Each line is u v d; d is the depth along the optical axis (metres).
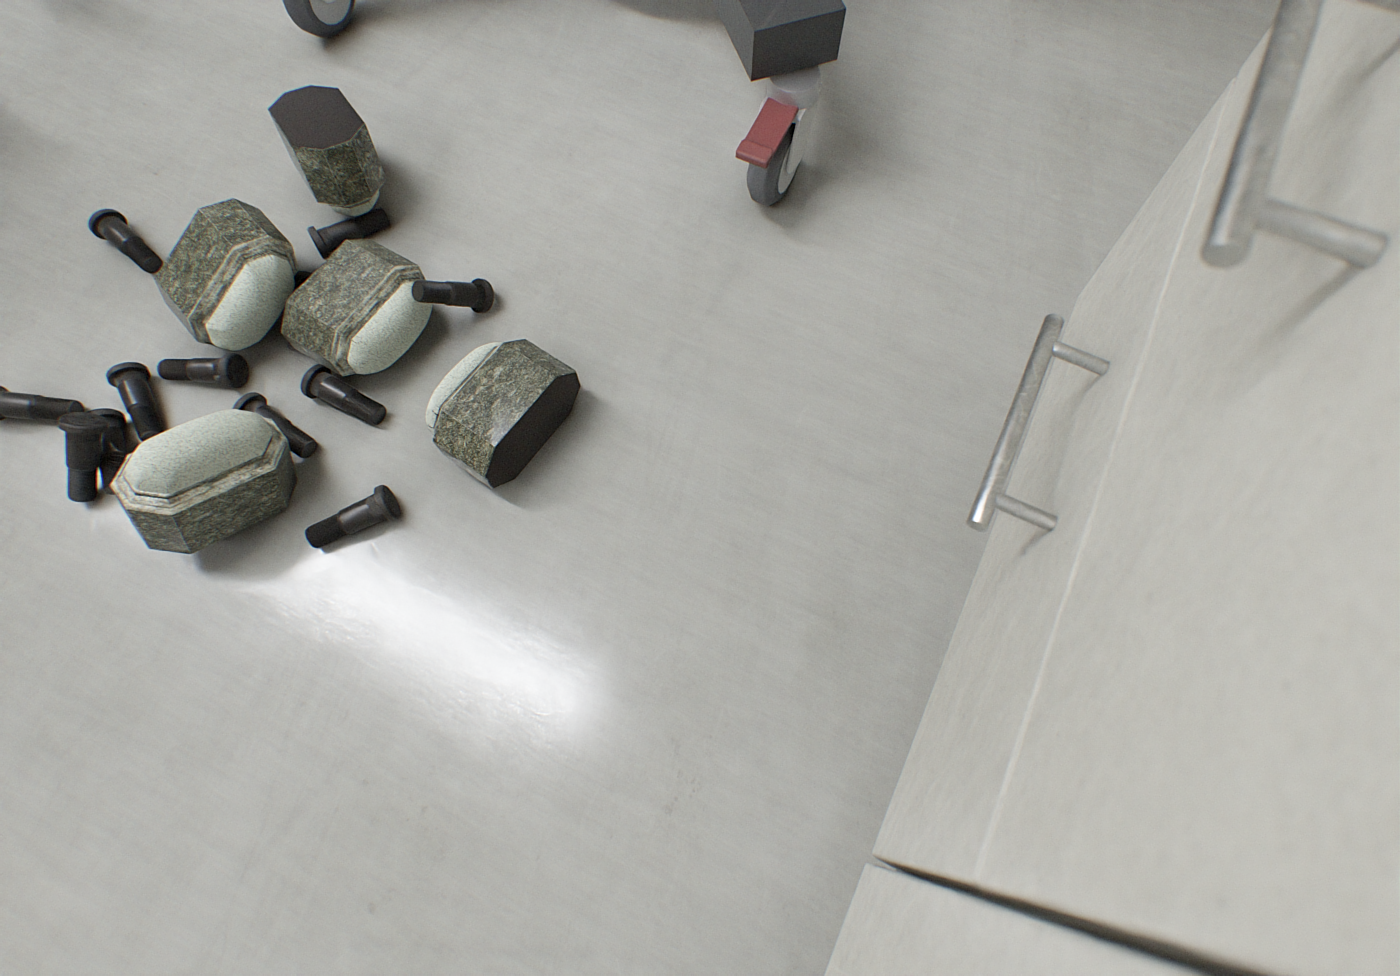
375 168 0.824
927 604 0.712
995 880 0.298
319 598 0.715
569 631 0.703
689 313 0.831
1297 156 0.324
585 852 0.634
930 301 0.837
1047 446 0.552
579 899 0.621
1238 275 0.329
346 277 0.760
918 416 0.784
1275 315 0.275
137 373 0.778
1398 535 0.167
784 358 0.810
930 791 0.451
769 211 0.883
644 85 0.958
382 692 0.683
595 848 0.635
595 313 0.832
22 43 0.986
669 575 0.723
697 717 0.675
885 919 0.425
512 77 0.964
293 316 0.751
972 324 0.826
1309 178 0.301
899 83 0.959
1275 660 0.189
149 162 0.913
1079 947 0.219
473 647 0.697
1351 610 0.171
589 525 0.741
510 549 0.732
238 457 0.668
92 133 0.930
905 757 0.662
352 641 0.700
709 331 0.823
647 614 0.709
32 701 0.681
